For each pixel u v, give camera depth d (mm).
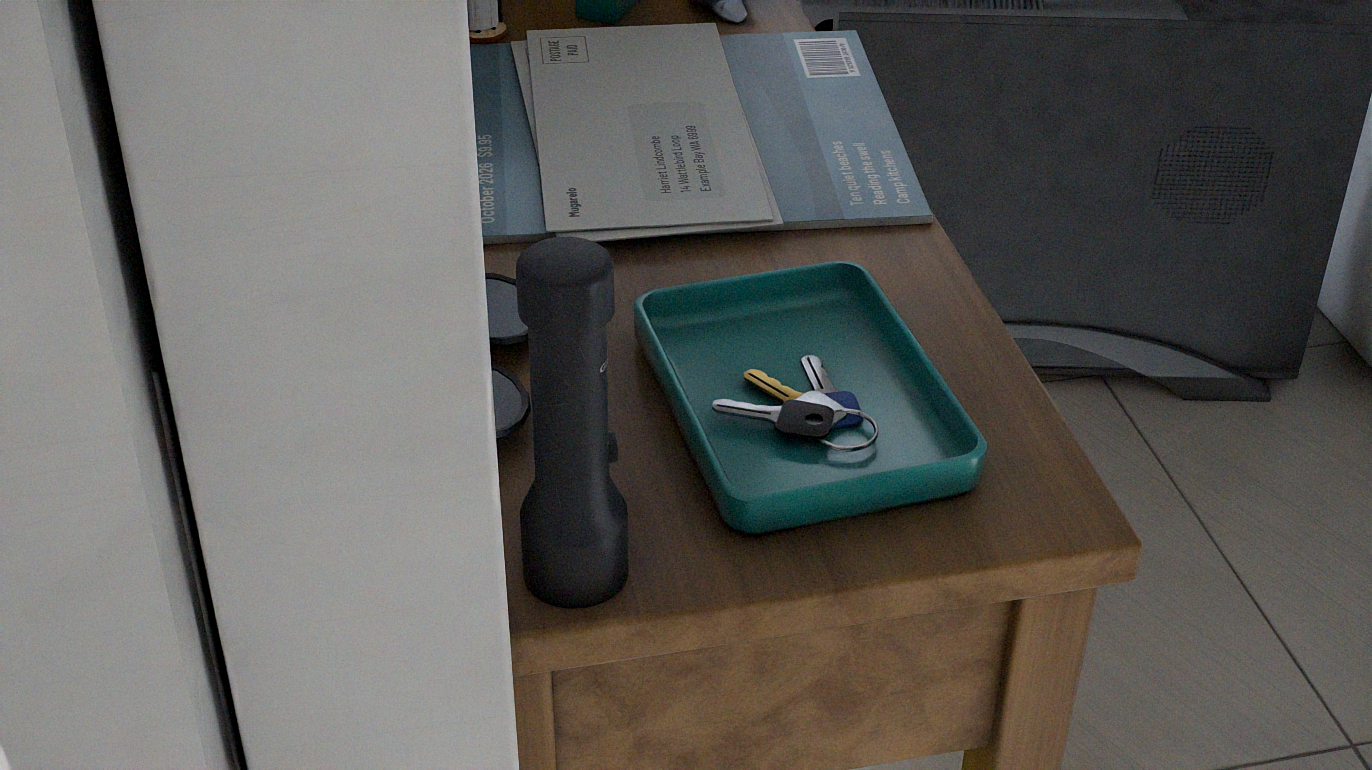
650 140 926
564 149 918
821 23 1849
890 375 773
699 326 801
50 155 259
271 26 282
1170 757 1655
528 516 650
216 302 309
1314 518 1931
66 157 260
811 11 1840
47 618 309
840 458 726
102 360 281
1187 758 1655
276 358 318
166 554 318
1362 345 2147
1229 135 1913
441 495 345
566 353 601
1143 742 1670
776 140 939
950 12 1835
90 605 310
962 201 1969
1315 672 1745
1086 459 736
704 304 803
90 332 278
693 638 670
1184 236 1990
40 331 276
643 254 857
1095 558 693
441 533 351
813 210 882
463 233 312
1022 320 2062
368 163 300
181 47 280
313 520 342
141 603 312
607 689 706
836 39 1036
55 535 299
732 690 723
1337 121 1900
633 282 838
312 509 340
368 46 287
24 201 263
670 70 990
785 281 809
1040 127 1912
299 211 302
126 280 310
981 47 1858
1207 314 2052
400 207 306
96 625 313
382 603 358
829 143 937
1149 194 1959
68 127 261
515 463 730
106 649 317
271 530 341
